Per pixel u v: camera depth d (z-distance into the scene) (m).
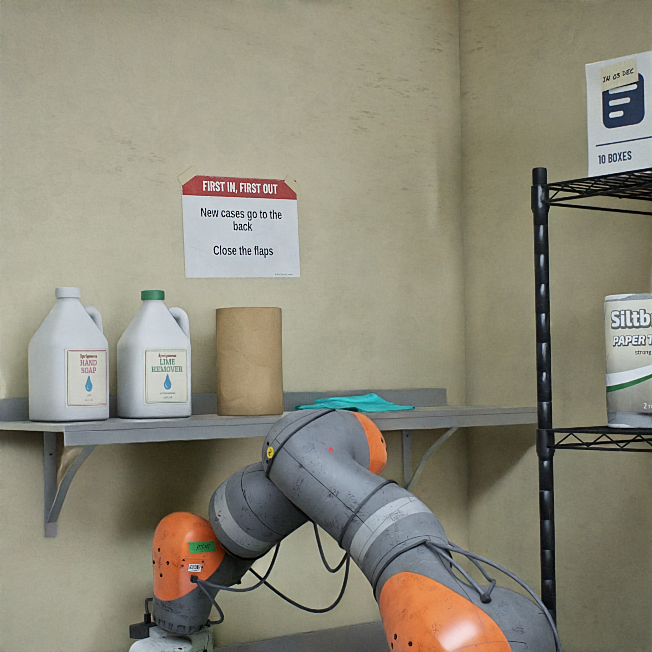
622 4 2.800
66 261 2.517
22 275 2.461
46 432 2.475
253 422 2.421
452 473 3.104
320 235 2.891
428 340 3.073
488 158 3.091
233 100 2.764
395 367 3.009
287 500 2.222
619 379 2.313
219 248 2.728
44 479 2.470
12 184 2.456
